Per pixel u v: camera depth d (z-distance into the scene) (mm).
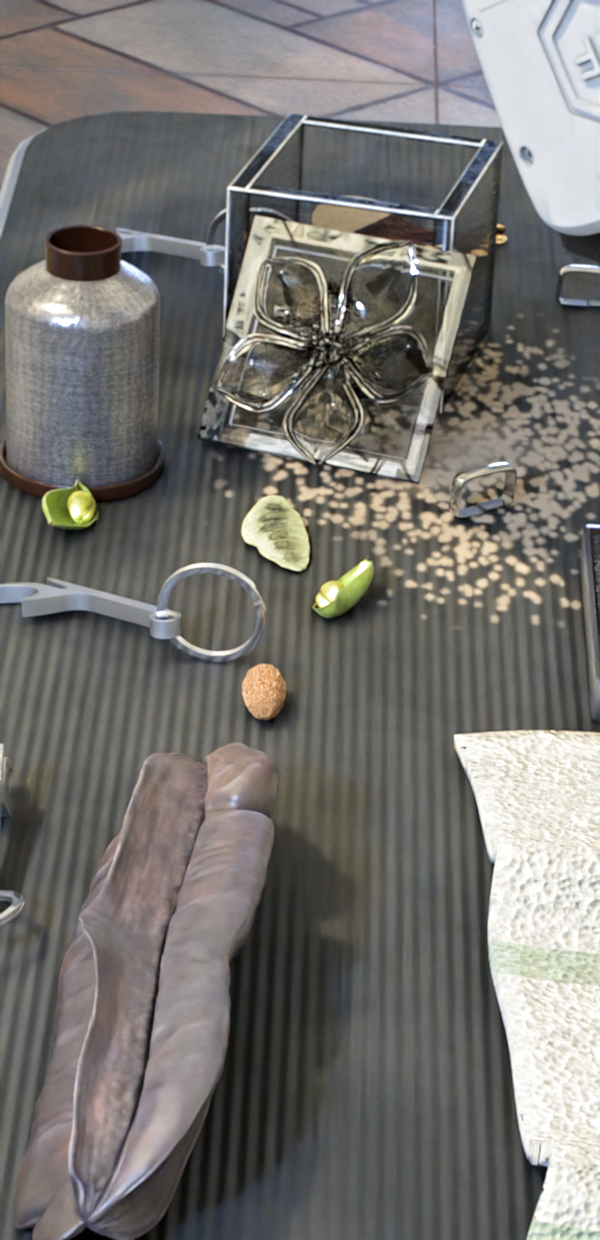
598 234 861
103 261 956
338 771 858
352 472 1005
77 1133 675
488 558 961
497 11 820
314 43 3212
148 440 985
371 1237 699
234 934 731
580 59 805
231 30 3234
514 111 832
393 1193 712
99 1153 678
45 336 955
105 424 970
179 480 996
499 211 1194
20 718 873
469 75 3153
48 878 809
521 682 902
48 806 837
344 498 991
